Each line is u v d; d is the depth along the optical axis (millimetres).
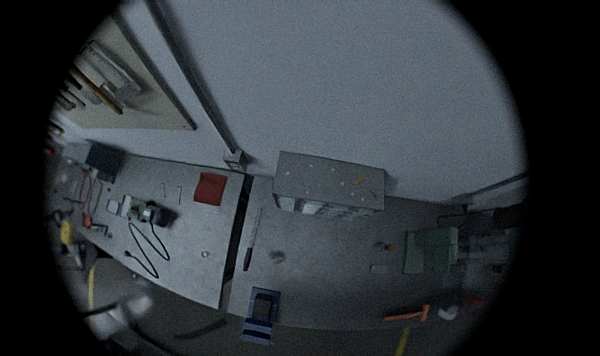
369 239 813
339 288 745
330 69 278
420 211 844
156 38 220
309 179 601
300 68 289
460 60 158
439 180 579
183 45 246
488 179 439
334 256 795
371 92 304
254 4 175
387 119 364
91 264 863
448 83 210
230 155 683
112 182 921
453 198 697
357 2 148
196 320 1401
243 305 726
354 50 227
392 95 293
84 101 373
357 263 779
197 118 505
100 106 415
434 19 125
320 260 792
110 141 819
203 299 730
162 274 763
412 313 644
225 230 843
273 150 649
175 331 1335
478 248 567
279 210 870
